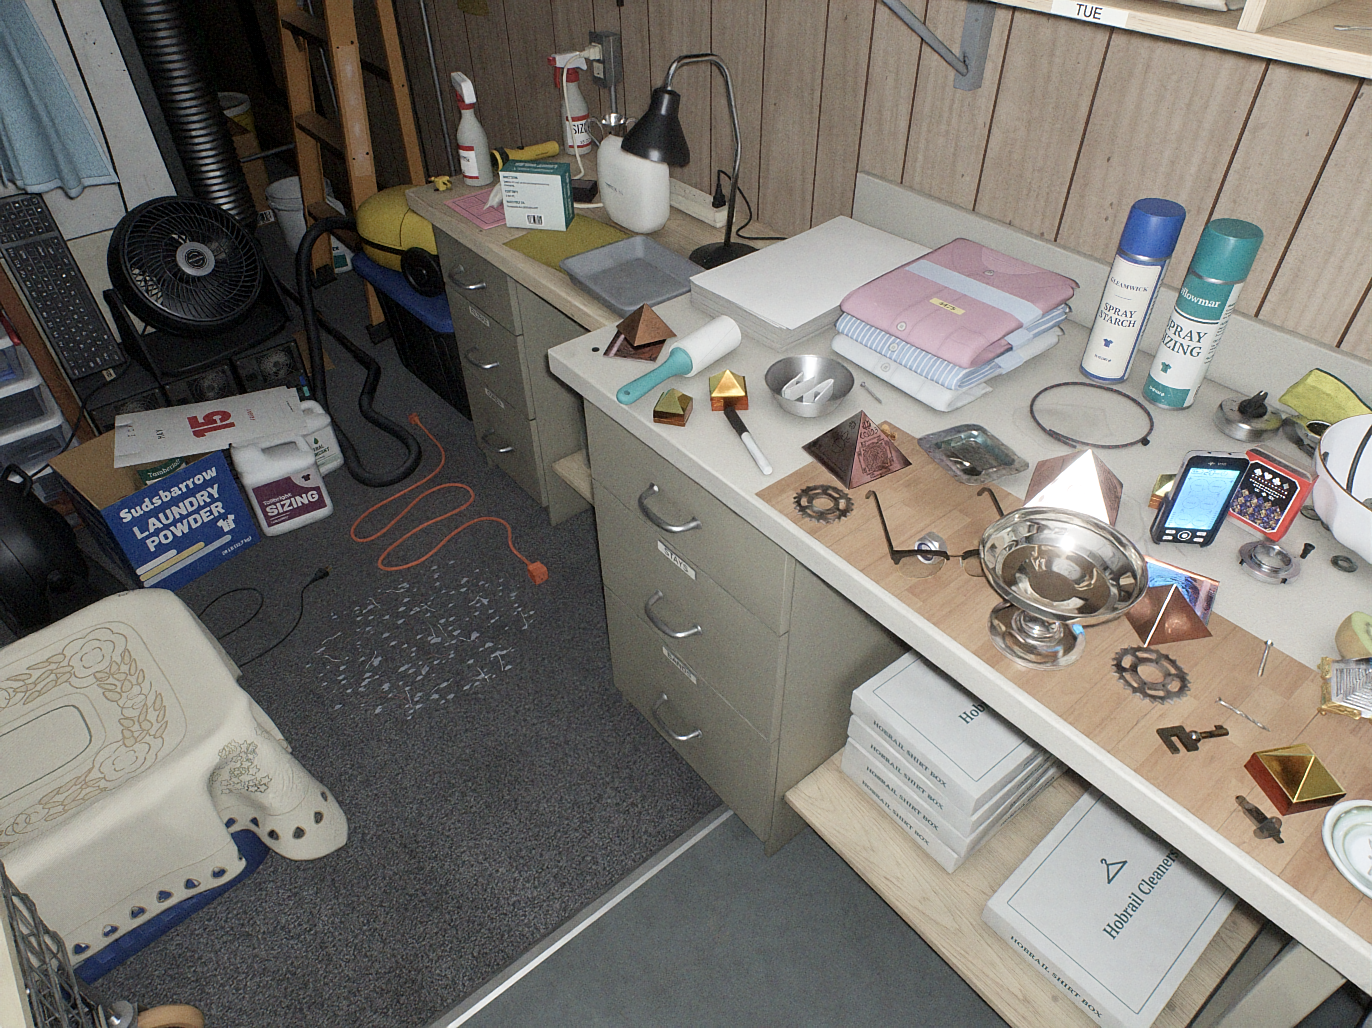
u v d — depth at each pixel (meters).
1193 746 0.802
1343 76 1.015
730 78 1.493
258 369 2.412
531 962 1.530
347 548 2.315
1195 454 0.932
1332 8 0.831
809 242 1.500
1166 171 1.207
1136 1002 1.233
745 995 1.487
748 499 1.087
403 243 2.486
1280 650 0.894
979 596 0.956
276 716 1.924
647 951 1.543
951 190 1.484
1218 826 0.754
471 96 1.915
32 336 2.048
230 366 2.354
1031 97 1.310
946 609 0.943
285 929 1.582
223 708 1.447
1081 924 1.313
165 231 2.311
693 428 1.193
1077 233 1.344
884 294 1.244
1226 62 1.098
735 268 1.434
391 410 2.779
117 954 1.519
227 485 2.198
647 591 1.531
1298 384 1.116
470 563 2.266
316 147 3.123
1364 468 1.049
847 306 1.251
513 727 1.893
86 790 1.358
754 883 1.630
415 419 2.707
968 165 1.439
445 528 2.366
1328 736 0.818
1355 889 0.712
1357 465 1.019
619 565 1.579
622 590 1.618
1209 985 1.299
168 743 1.413
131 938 1.571
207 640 1.562
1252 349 1.195
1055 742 0.844
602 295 1.561
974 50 1.315
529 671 2.004
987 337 1.158
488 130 2.642
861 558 1.002
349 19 2.572
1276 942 1.362
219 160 2.932
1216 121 1.134
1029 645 0.890
